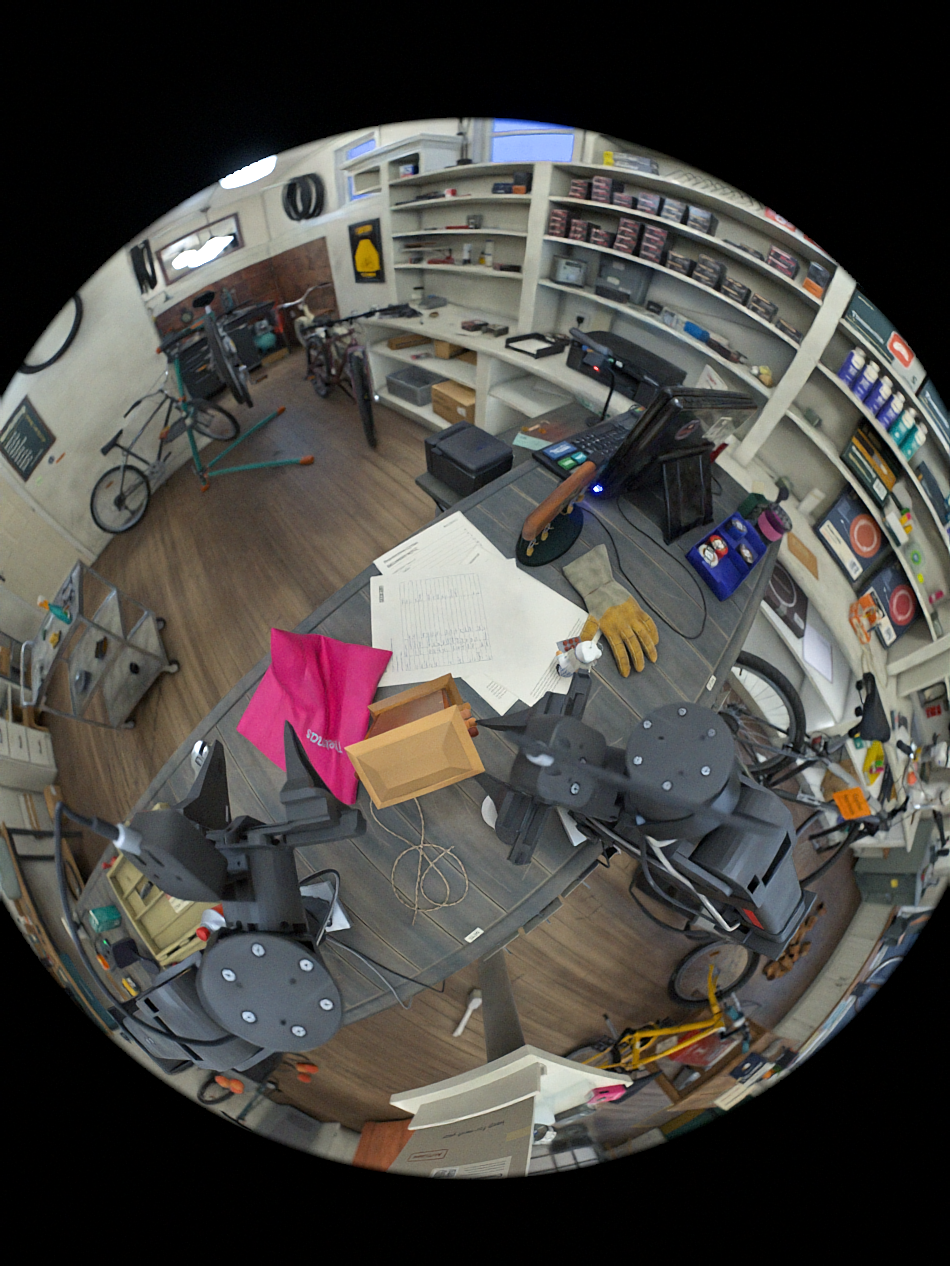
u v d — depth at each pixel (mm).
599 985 979
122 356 715
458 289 1320
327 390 1948
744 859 127
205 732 528
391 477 1861
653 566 666
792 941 821
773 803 137
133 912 330
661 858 168
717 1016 442
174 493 1920
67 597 722
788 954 819
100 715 1306
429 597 625
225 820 198
